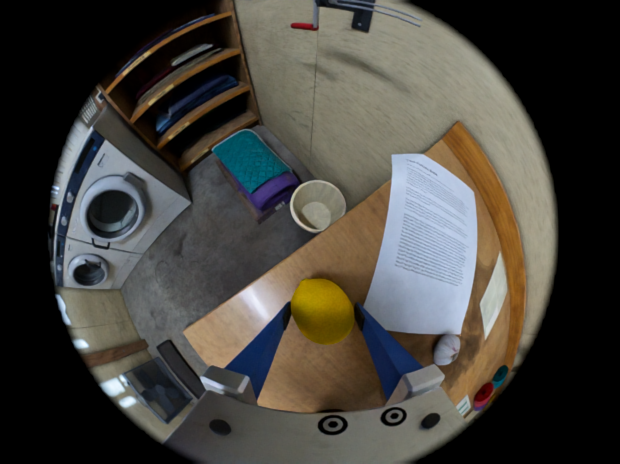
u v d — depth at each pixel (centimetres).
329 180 91.9
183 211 102.9
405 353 5.7
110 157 27.7
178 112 65.1
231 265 95.9
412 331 15.5
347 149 59.1
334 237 18.3
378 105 32.2
